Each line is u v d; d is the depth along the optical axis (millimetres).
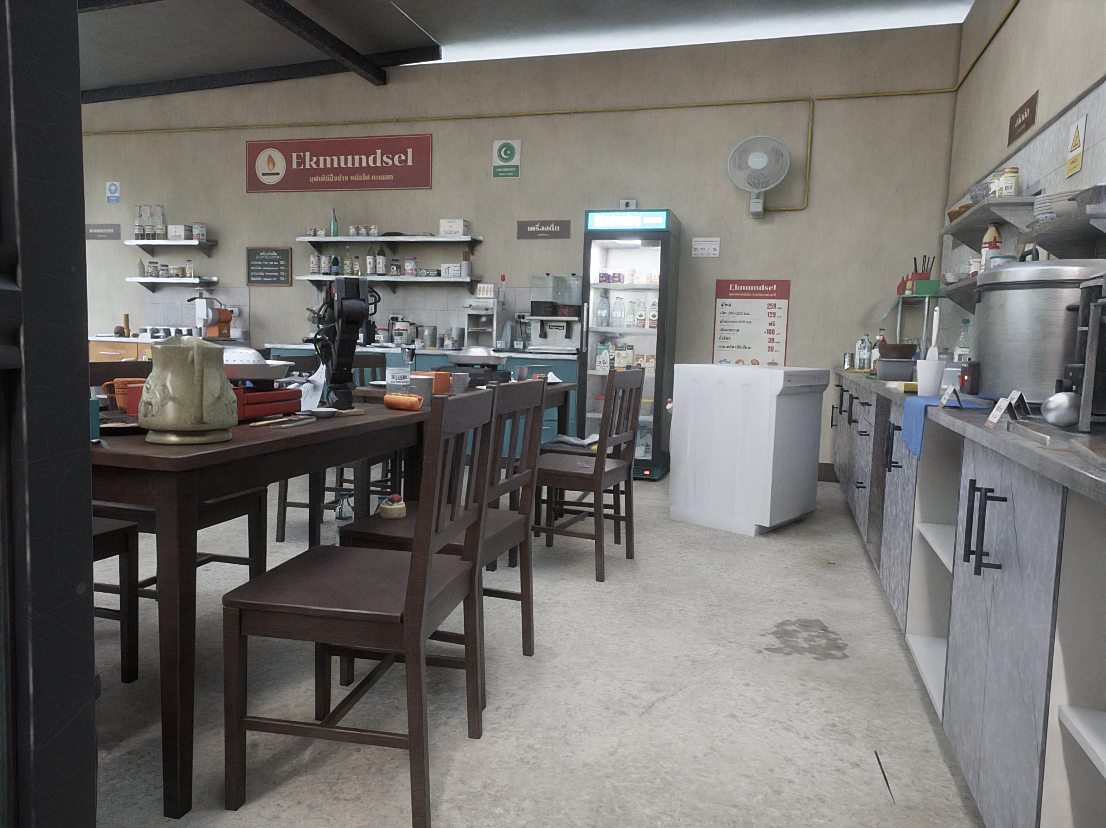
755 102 5692
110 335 6801
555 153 6152
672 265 5547
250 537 2781
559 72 6093
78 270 582
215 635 2538
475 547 1891
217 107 6970
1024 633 1318
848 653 2553
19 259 537
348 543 2159
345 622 1552
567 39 6043
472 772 1788
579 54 6039
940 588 2391
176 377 1618
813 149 5625
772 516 4017
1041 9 3586
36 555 561
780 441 4016
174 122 7106
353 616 1535
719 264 5870
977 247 4237
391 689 2188
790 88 5637
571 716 2064
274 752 1849
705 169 5844
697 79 5810
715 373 4151
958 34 5320
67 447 581
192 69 6716
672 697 2193
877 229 5550
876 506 3509
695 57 5802
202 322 6643
